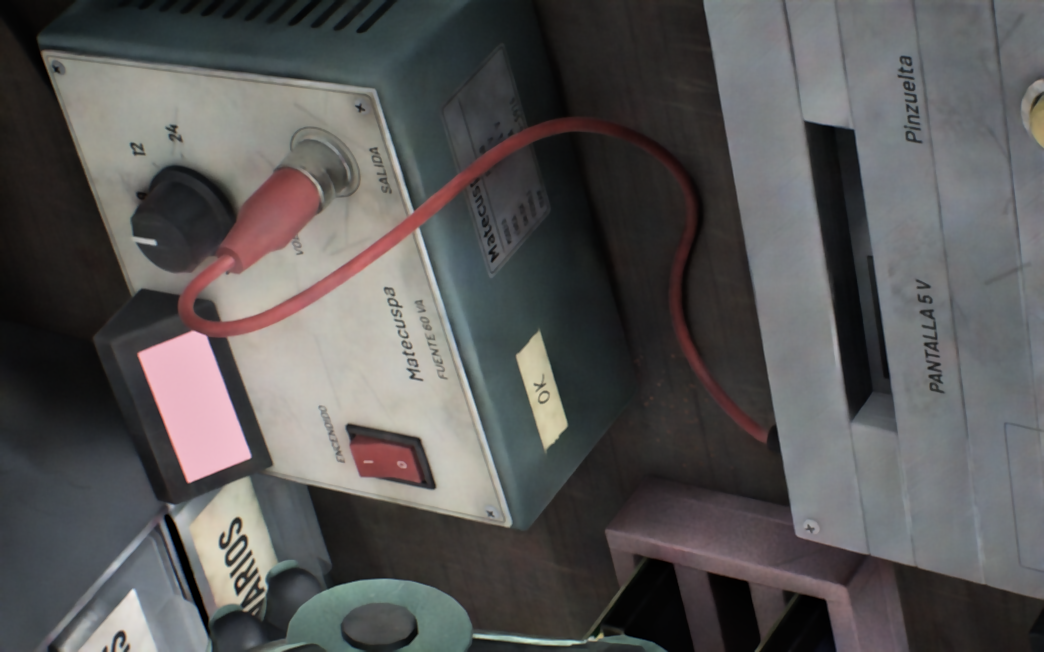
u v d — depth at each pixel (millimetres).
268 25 854
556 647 202
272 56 839
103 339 908
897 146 780
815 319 833
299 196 828
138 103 872
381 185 841
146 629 1013
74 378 1077
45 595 985
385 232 852
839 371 841
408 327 873
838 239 823
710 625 968
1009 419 819
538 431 905
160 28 867
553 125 843
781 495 957
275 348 910
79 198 1046
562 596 1046
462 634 202
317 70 829
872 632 946
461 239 858
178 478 937
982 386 817
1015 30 738
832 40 769
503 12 860
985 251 787
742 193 817
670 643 968
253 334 912
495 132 864
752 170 810
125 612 1001
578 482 1004
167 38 861
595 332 924
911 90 765
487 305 873
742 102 797
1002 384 813
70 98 887
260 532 1061
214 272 813
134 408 920
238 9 865
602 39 875
